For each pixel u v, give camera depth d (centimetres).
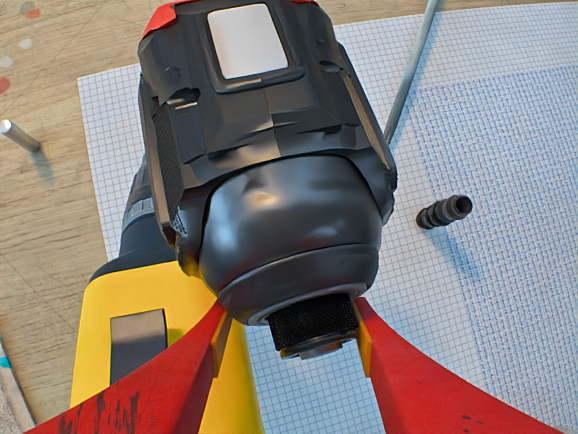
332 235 9.3
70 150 28.5
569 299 30.7
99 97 29.1
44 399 25.8
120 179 28.4
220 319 10.9
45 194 27.8
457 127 31.7
